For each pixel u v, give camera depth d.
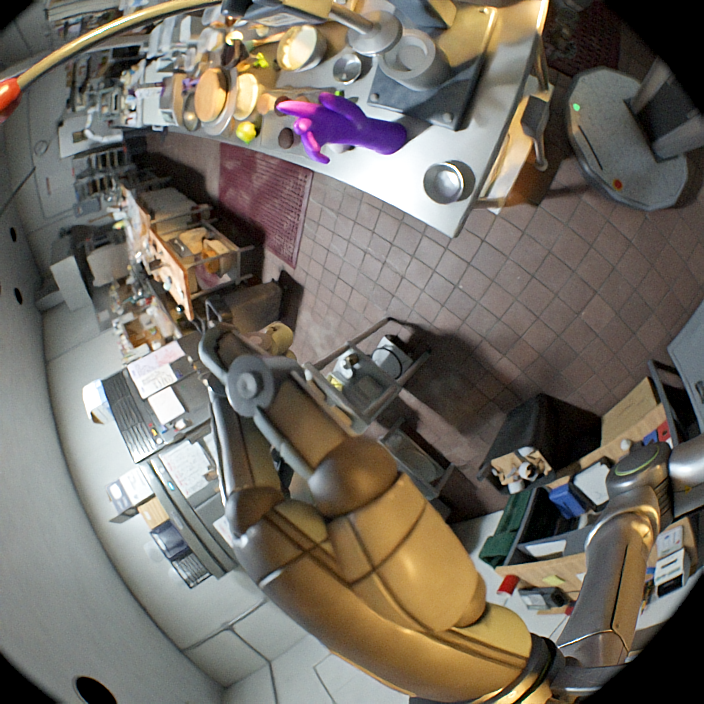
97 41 0.072
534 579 0.563
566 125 0.455
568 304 0.934
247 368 0.079
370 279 1.806
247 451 0.082
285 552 0.055
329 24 0.345
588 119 0.367
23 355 2.463
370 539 0.052
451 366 1.625
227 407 0.097
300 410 0.075
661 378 0.570
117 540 2.115
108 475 2.629
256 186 2.175
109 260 4.413
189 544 1.789
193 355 3.145
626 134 0.272
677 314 0.438
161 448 2.358
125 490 1.916
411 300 1.643
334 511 0.060
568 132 0.464
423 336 1.695
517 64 0.197
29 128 1.952
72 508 1.930
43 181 3.123
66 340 3.732
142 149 3.899
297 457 0.068
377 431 2.530
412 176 0.479
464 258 1.268
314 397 0.078
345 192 1.606
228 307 2.092
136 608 1.521
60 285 3.653
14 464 1.273
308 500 2.342
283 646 1.732
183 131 1.032
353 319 2.105
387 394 1.375
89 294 4.551
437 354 1.670
